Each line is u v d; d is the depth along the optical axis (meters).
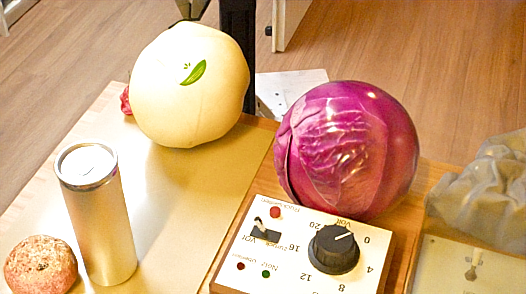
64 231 0.735
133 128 0.862
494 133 2.071
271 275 0.621
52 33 2.449
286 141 0.684
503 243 0.699
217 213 0.759
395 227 0.751
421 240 0.686
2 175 1.910
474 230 0.722
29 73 2.268
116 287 0.683
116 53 2.358
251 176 0.802
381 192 0.660
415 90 2.223
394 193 0.669
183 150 0.833
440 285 0.642
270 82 1.473
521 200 0.699
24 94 2.184
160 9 2.572
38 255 0.653
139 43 2.403
